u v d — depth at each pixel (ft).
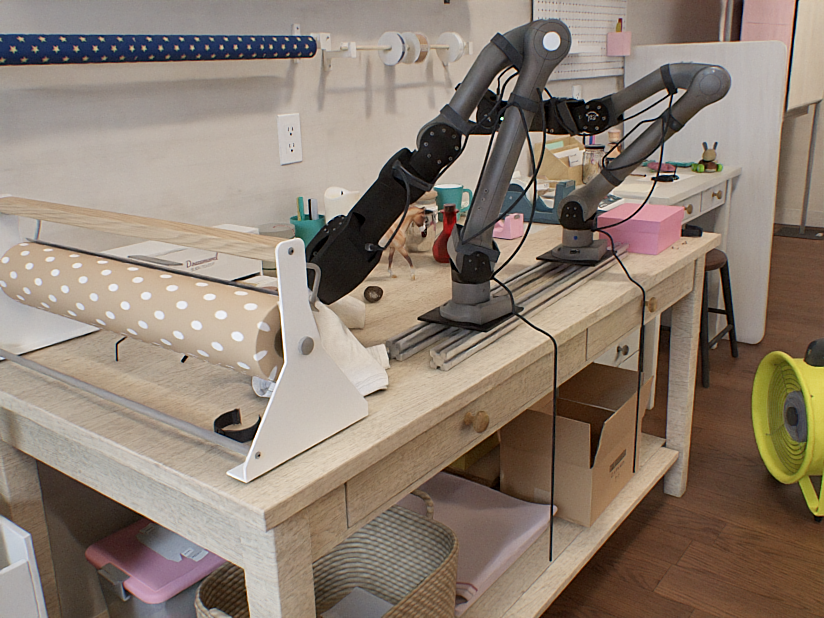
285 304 2.871
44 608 4.012
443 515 5.952
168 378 3.877
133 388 3.769
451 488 6.244
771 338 11.004
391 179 3.967
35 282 3.849
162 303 3.259
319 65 6.157
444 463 3.808
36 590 3.960
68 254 3.862
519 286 5.076
